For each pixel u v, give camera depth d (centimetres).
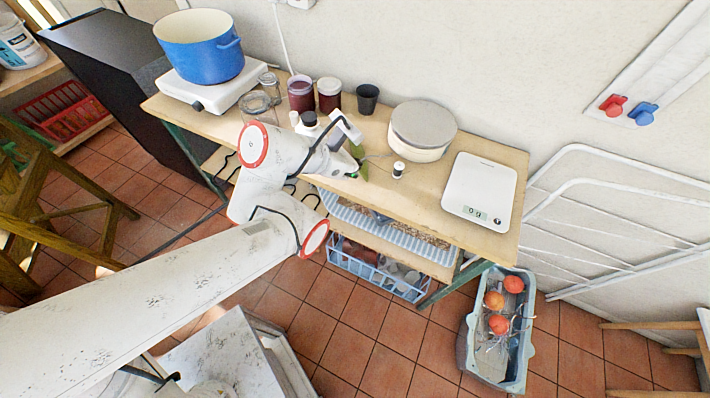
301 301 129.4
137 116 123.5
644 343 124.8
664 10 47.0
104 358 19.1
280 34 79.8
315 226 41.5
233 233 32.3
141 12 157.5
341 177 58.2
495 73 67.2
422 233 88.5
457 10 60.6
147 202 157.0
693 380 117.3
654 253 87.6
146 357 48.1
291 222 39.5
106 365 19.4
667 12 47.0
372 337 121.9
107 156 175.2
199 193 161.8
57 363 16.9
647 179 70.5
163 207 155.5
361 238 95.6
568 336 125.3
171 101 85.6
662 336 120.4
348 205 93.5
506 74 66.3
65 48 102.9
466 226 64.1
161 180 166.1
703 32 46.2
